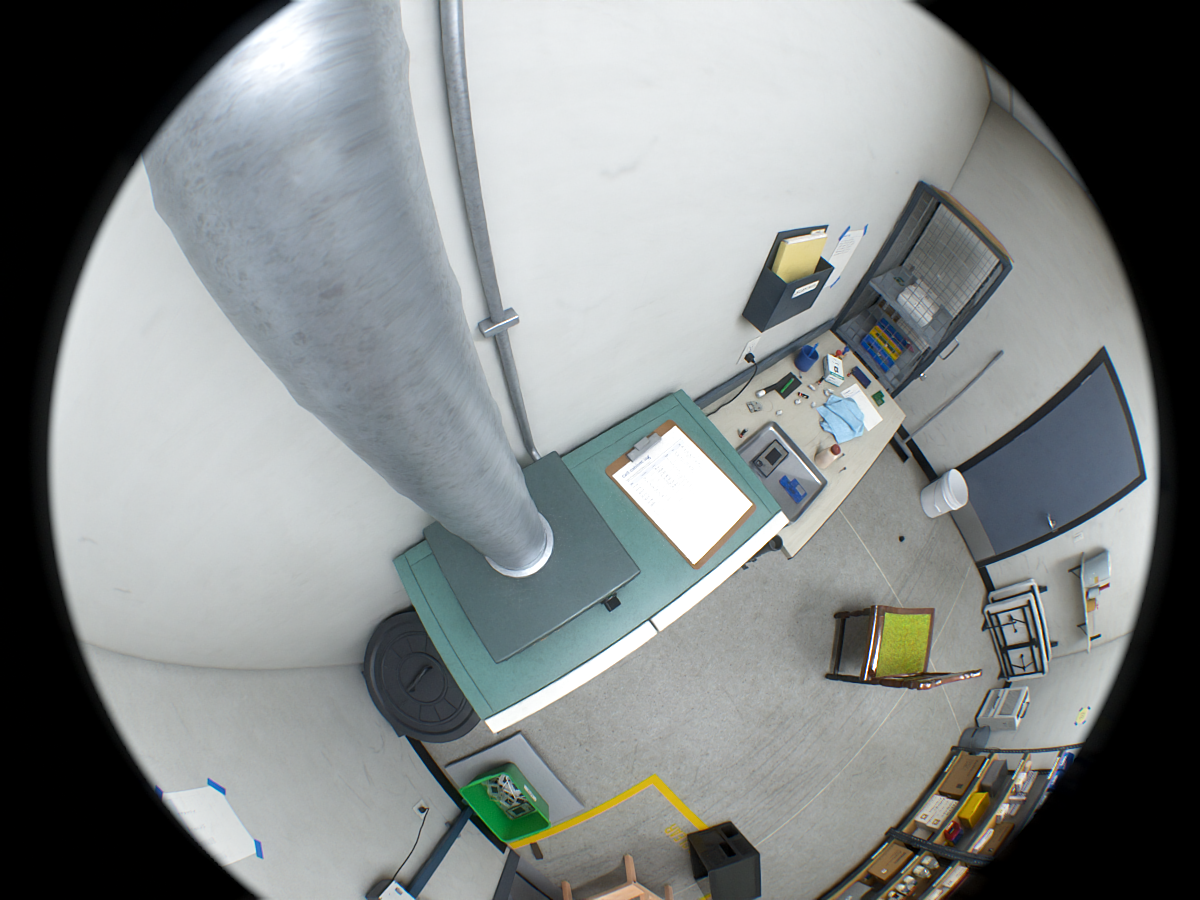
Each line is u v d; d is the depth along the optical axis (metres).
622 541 0.791
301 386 0.108
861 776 1.270
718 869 0.806
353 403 0.124
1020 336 1.002
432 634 0.675
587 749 1.450
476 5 0.086
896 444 2.260
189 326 0.145
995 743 0.887
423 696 0.950
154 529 0.197
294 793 0.438
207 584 0.342
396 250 0.093
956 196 0.923
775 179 0.458
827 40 0.164
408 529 0.719
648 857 1.123
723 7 0.130
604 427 0.931
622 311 0.578
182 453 0.206
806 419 1.252
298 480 0.396
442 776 1.278
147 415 0.139
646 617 0.724
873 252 1.054
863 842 0.956
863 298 1.457
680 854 1.128
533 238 0.360
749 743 1.464
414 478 0.200
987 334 1.257
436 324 0.133
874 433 1.256
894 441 2.273
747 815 1.241
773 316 0.786
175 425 0.182
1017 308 0.937
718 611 1.791
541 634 0.547
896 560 1.926
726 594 1.832
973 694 1.387
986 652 1.538
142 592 0.189
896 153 0.494
